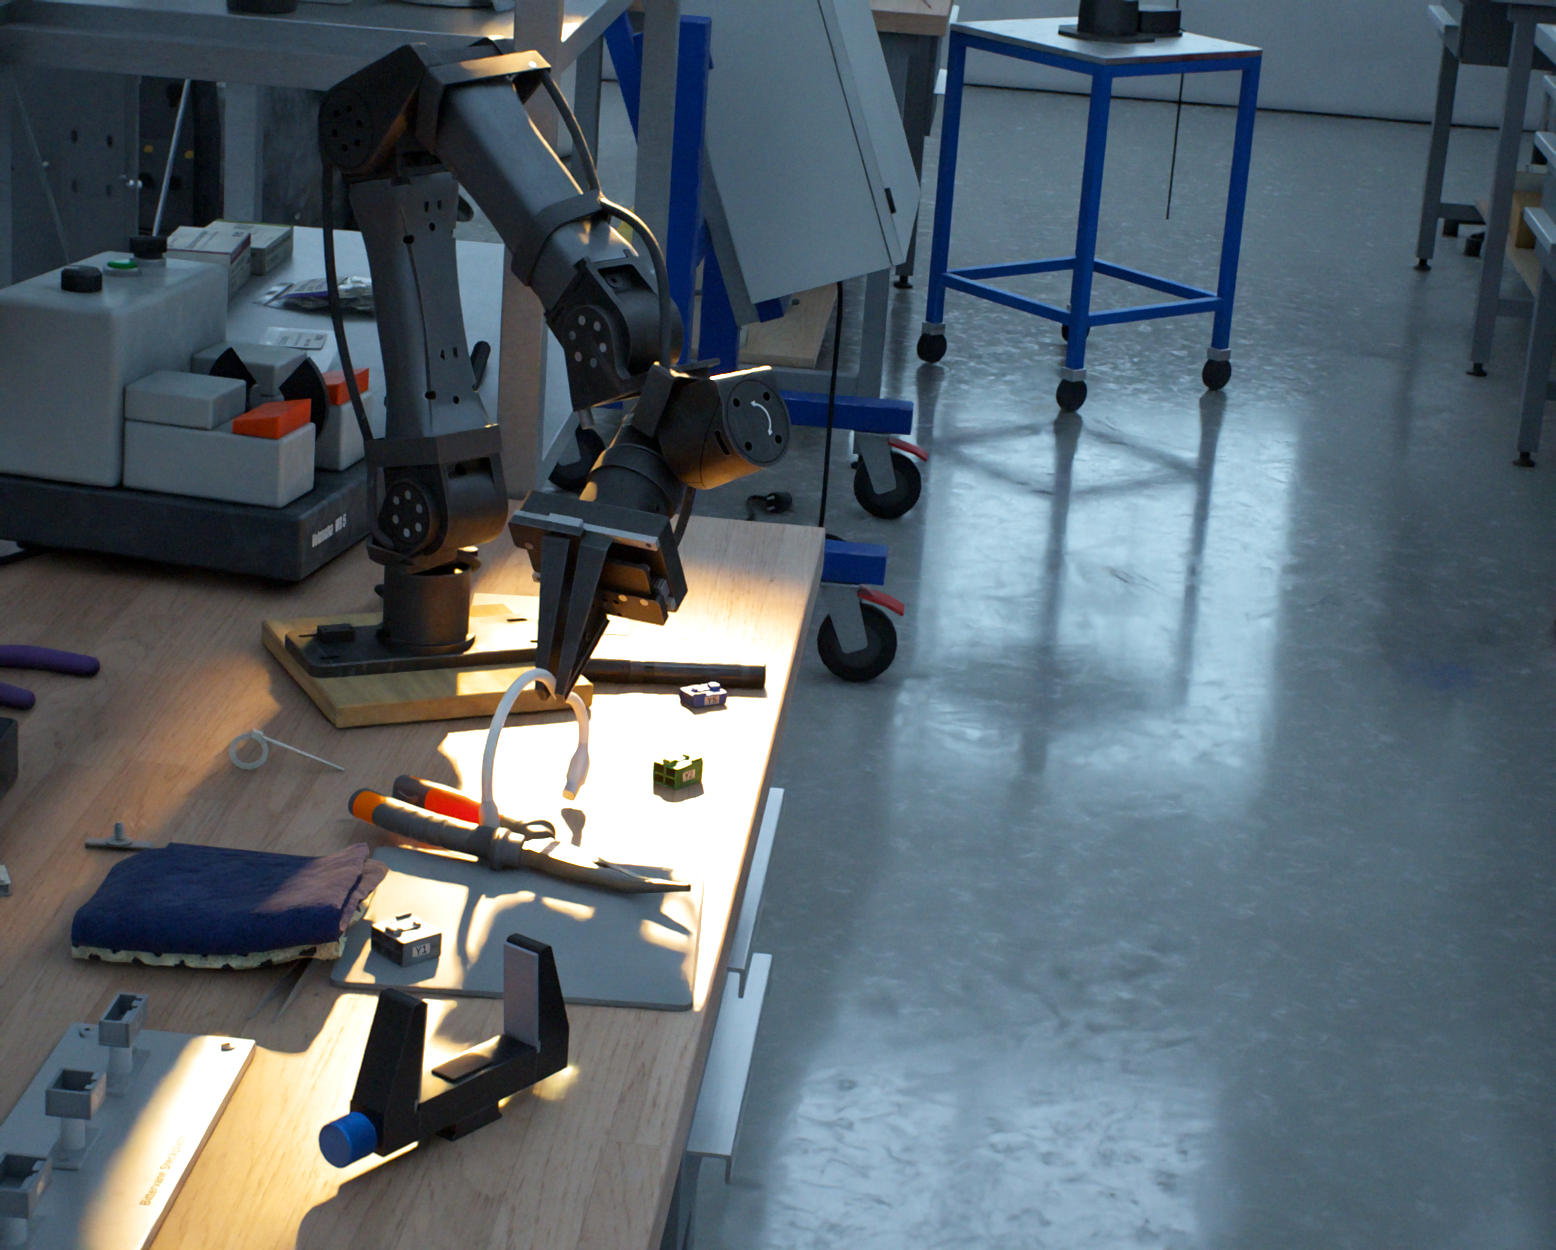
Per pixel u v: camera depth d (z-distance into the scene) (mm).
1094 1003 3974
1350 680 5227
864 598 4995
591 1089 1711
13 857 1949
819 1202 3444
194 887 1846
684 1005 1809
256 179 3643
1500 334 7796
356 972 1819
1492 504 6314
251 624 2389
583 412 2096
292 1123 1651
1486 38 7867
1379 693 5175
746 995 2655
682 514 2156
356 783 2103
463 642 2280
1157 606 5532
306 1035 1748
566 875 1956
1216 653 5311
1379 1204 3528
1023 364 7155
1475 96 10832
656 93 3572
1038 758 4782
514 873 1969
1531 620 5607
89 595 2427
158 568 2500
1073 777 4716
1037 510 6047
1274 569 5790
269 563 2442
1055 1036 3876
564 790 2087
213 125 5492
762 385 2055
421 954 1835
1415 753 4918
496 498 2248
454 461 2221
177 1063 1688
